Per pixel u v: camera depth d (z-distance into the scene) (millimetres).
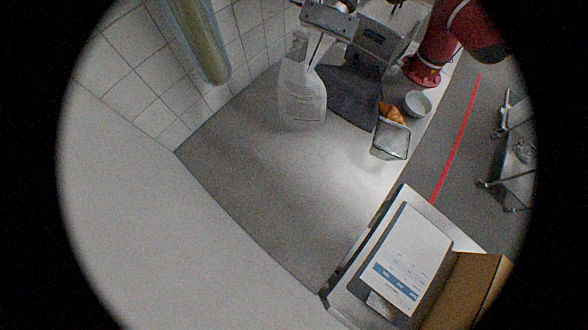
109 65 282
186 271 155
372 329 408
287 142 599
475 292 336
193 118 569
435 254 472
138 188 204
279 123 624
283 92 479
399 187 569
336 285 453
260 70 680
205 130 614
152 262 127
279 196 538
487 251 1248
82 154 145
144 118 422
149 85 382
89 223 99
